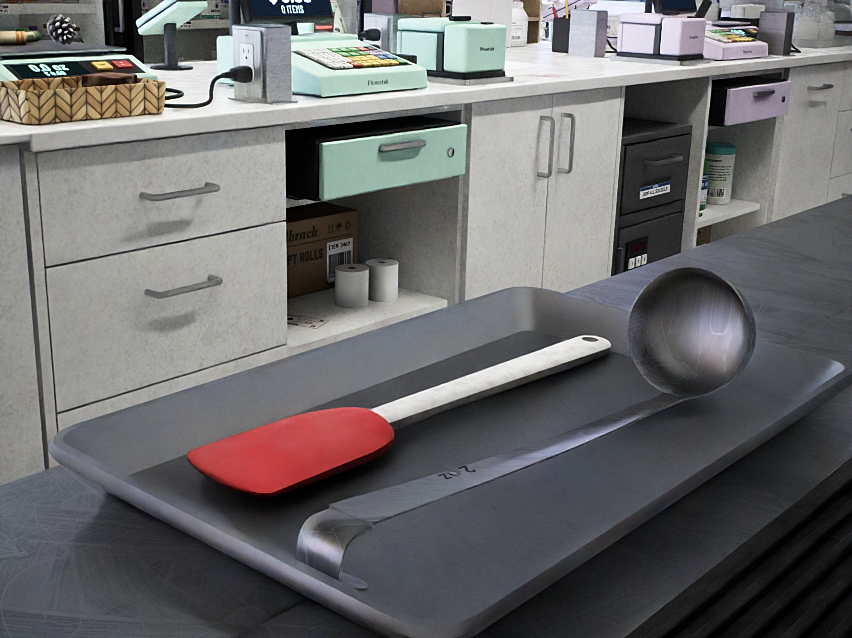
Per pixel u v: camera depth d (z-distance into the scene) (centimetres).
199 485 44.2
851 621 34.6
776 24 348.0
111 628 35.0
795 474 47.1
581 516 42.5
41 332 168.3
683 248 327.3
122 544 40.0
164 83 178.4
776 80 339.8
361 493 43.9
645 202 301.5
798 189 375.1
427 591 37.1
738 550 39.5
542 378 56.8
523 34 354.9
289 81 198.0
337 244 253.5
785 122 355.6
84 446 44.2
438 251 247.8
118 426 45.6
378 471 45.8
